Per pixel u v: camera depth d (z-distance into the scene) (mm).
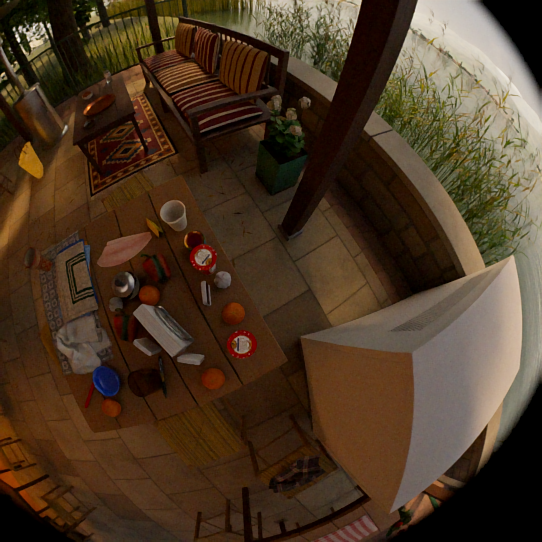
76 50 2212
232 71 1256
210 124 1268
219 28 1220
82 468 621
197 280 630
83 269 612
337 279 1241
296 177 1414
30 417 745
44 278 626
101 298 611
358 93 415
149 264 575
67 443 719
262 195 1492
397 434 220
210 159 1639
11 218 1519
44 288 609
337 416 537
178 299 607
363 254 1299
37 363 986
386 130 1044
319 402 722
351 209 1439
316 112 1357
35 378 928
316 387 770
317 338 810
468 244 712
